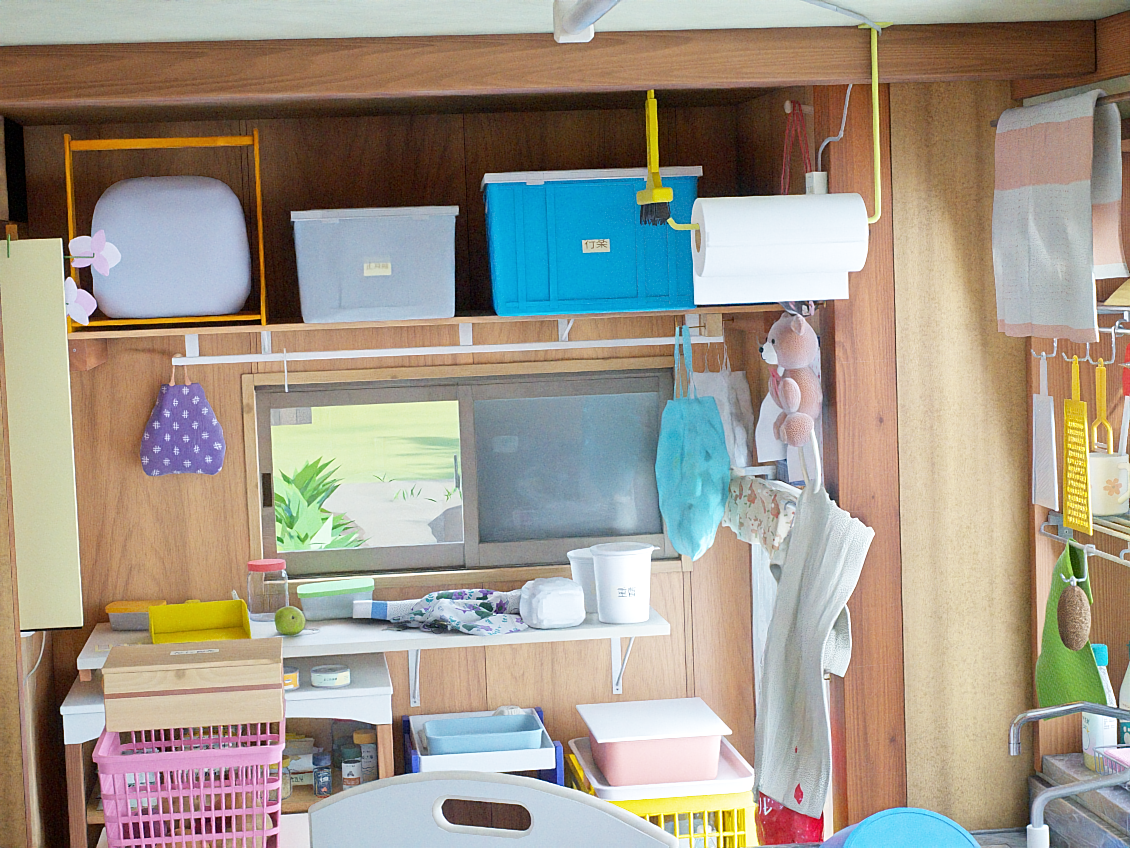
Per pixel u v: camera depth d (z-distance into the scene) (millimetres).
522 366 4484
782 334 3367
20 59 2815
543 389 4524
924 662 3420
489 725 4319
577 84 2912
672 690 4583
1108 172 2924
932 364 3385
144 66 2836
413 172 4431
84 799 4076
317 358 4151
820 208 2914
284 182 4399
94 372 4378
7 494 3047
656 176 3486
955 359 3390
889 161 3352
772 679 3439
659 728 4209
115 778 2849
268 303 4413
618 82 2918
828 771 3389
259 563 4350
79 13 2495
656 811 4123
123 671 2984
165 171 4367
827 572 3364
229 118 4324
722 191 4516
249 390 4415
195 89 2847
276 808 2891
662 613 4568
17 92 2818
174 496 4418
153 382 4395
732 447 4255
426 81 2885
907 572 3406
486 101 4119
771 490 3797
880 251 3361
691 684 4587
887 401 3381
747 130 4396
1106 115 2911
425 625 4185
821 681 3355
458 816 4544
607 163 4481
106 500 4401
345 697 4108
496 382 4513
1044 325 3053
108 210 3879
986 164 3372
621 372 4539
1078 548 3212
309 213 3871
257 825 2957
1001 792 3453
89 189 4350
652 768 4170
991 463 3410
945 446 3398
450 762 4137
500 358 4483
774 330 3389
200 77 2846
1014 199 3166
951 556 3413
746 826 4147
